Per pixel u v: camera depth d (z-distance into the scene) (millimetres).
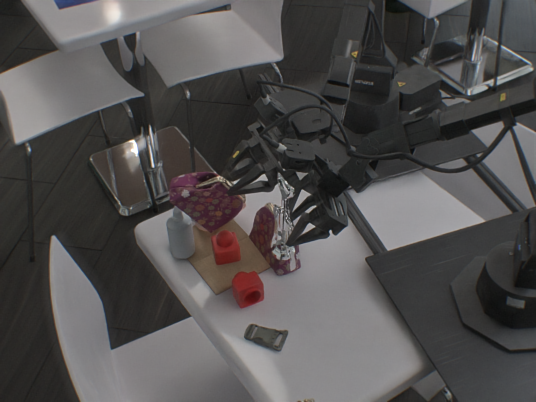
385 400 1188
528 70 3238
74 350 1264
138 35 2449
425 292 1279
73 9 2178
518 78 3220
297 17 3703
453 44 3399
